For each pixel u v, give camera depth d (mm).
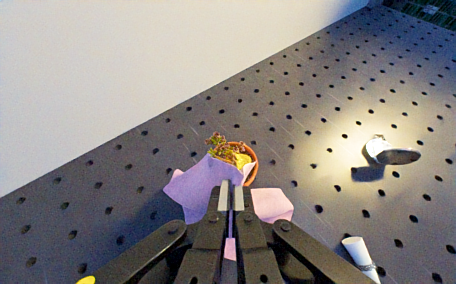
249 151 209
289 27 374
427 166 263
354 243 189
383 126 302
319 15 417
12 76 159
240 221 75
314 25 434
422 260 201
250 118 307
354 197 238
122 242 217
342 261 59
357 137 289
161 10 198
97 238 208
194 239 65
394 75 374
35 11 142
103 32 179
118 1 170
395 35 459
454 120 311
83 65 188
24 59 157
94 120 240
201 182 167
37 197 232
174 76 273
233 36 293
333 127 299
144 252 59
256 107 321
